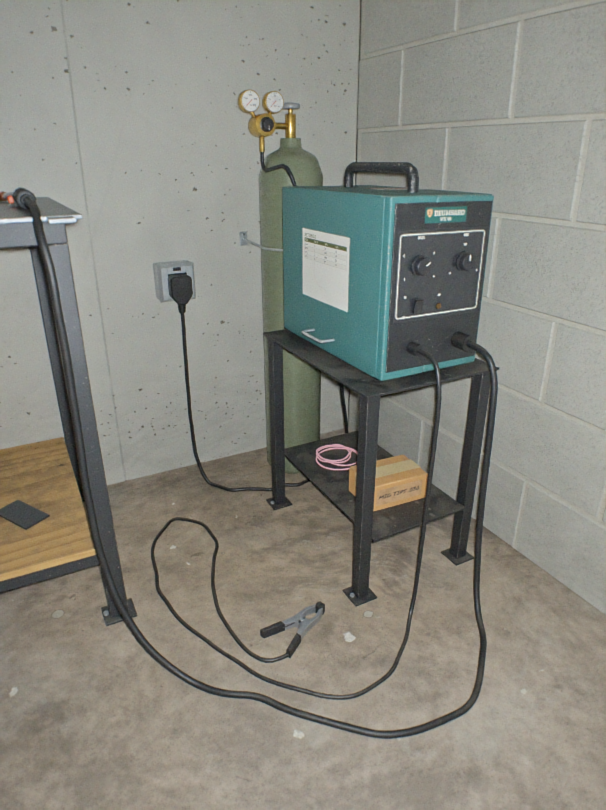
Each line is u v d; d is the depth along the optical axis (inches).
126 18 52.69
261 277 69.17
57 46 50.92
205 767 36.65
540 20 43.43
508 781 35.63
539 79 44.68
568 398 48.43
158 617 49.15
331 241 46.10
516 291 51.28
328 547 58.27
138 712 40.42
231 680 43.12
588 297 44.83
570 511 50.46
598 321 44.45
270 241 60.78
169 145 58.76
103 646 46.06
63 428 62.26
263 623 48.60
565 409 48.93
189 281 61.00
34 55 50.34
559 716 39.96
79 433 37.86
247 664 44.54
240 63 59.07
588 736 38.42
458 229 41.92
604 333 44.35
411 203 39.19
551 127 44.66
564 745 37.85
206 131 60.00
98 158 56.04
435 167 57.39
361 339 44.94
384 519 51.68
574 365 47.26
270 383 59.74
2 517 49.33
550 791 34.94
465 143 53.15
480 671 43.15
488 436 44.21
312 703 41.26
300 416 68.45
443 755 37.40
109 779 35.76
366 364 44.99
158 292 62.39
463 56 51.14
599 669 43.72
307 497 66.93
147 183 59.11
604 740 38.09
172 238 62.42
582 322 45.77
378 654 45.47
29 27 49.36
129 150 57.12
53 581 53.23
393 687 42.52
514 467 55.67
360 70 65.07
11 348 58.54
